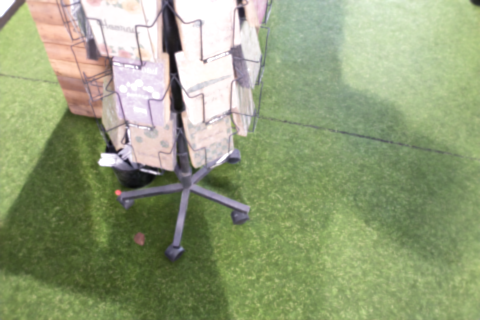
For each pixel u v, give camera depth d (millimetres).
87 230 1637
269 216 1710
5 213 1659
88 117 1958
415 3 2643
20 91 2056
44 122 1926
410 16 2567
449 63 2311
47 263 1535
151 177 1728
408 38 2414
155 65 863
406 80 2203
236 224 1684
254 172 1829
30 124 1922
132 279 1534
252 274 1567
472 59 2337
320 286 1533
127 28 733
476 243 1666
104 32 756
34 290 1474
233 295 1518
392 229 1694
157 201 1715
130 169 1740
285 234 1667
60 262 1541
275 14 2470
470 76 2268
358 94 2117
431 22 2531
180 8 738
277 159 1873
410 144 1956
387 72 2223
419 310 1499
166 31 1010
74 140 1889
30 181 1753
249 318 1460
